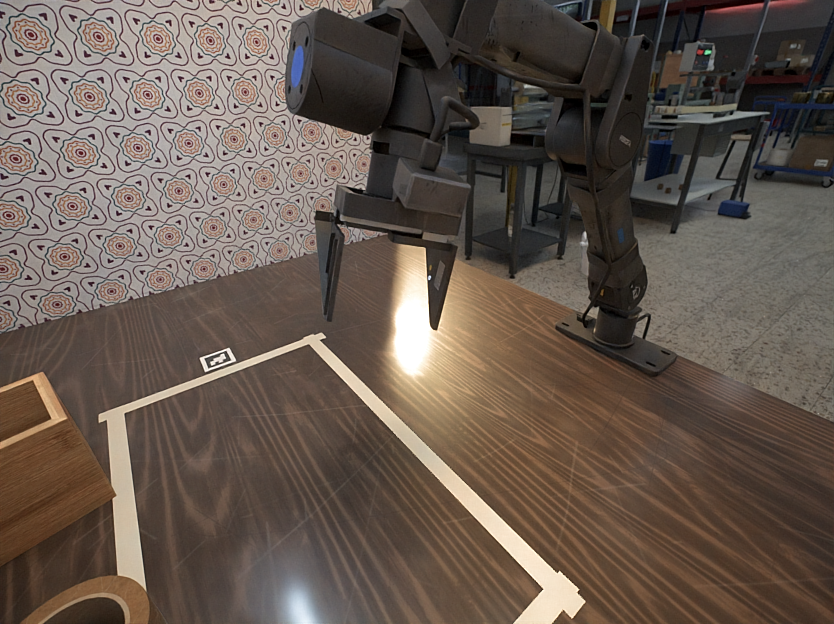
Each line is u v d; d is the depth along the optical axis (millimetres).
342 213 307
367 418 550
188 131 842
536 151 2300
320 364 661
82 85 721
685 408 549
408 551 390
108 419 562
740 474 455
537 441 506
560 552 385
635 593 353
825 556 375
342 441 515
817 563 370
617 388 588
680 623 332
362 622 339
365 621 340
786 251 2944
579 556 381
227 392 606
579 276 2669
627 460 476
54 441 392
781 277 2567
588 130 391
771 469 460
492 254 3062
